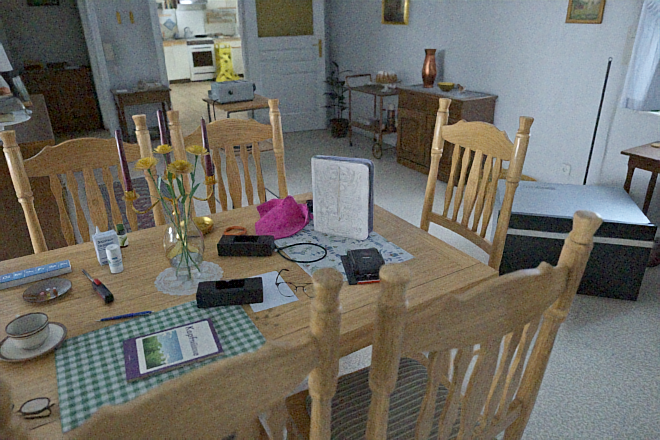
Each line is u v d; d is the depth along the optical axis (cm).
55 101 618.7
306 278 140.5
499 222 174.7
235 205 208.0
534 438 177.9
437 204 386.1
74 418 93.6
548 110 369.4
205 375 60.1
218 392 62.0
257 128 203.1
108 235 148.5
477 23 408.9
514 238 260.8
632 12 303.1
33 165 164.3
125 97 482.6
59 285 139.6
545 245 257.7
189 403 60.0
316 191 162.6
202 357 108.0
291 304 128.4
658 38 289.7
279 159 209.0
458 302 76.3
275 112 202.5
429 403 87.6
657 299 258.5
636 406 191.0
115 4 482.7
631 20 304.7
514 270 268.2
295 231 167.8
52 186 170.1
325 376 76.5
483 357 86.5
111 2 480.3
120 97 480.5
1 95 339.6
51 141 256.4
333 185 158.8
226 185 436.8
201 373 60.1
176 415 59.7
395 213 371.2
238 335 116.2
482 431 102.8
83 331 119.4
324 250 155.6
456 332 78.7
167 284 138.9
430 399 87.1
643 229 240.7
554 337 100.3
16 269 148.7
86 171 175.4
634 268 249.7
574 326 238.5
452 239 328.6
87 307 129.0
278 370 68.0
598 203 267.7
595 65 330.7
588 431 180.4
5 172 251.7
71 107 630.3
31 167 164.0
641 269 249.0
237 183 206.3
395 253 153.4
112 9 482.8
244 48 566.7
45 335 112.3
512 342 89.3
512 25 380.0
